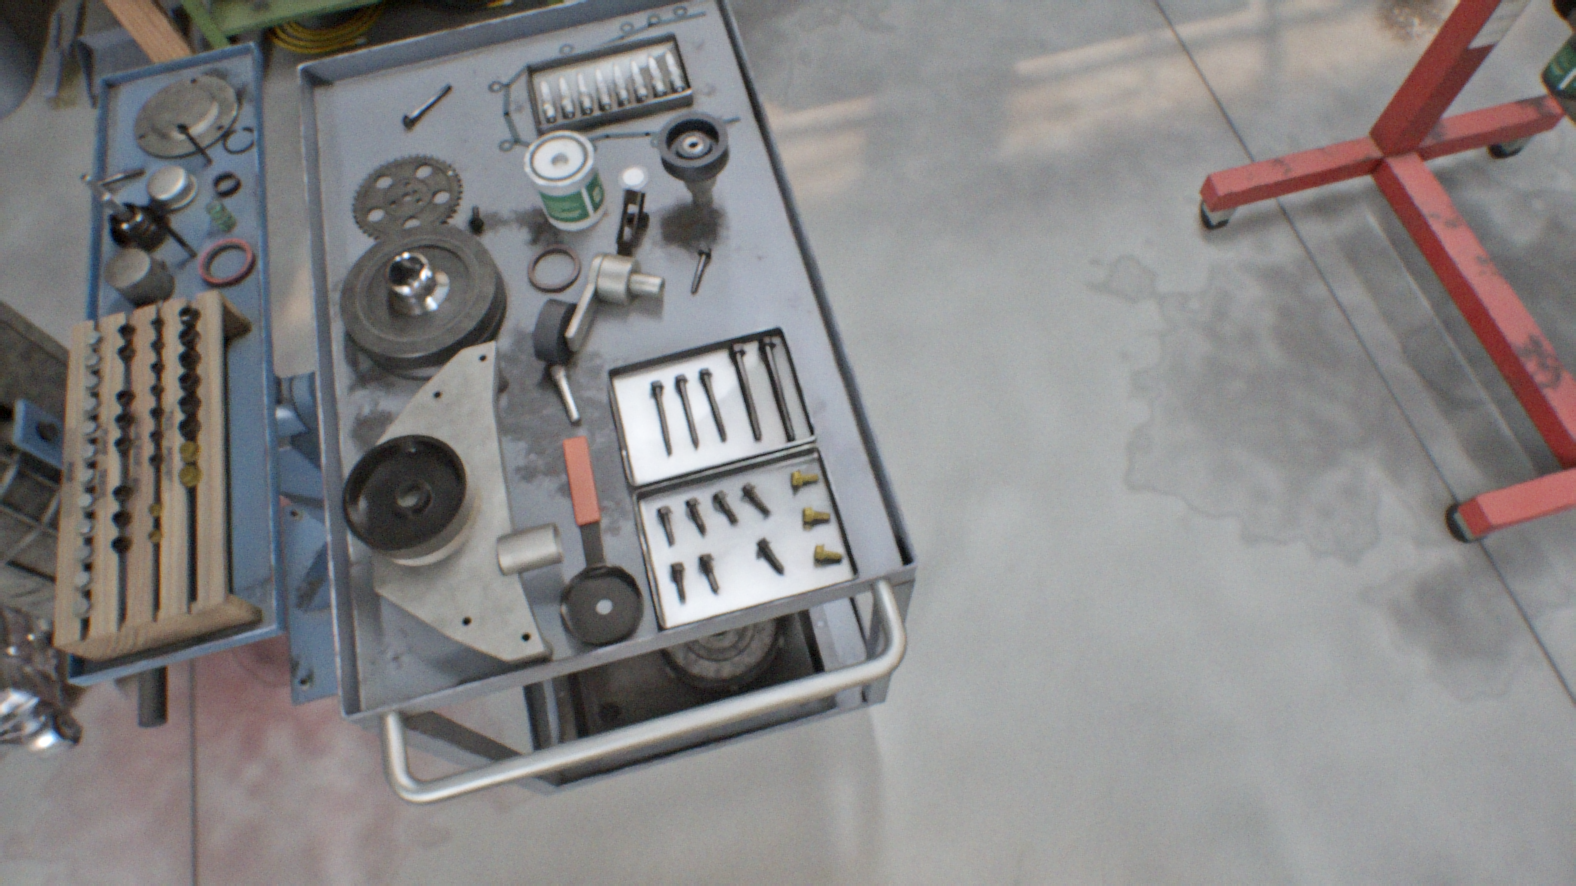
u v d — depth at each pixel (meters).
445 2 2.490
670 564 0.971
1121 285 2.068
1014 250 2.116
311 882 1.646
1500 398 1.926
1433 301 2.023
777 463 1.026
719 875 1.626
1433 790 1.634
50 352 1.245
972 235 2.136
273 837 1.679
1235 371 1.974
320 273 1.135
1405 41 2.322
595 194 1.133
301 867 1.657
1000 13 2.409
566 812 1.677
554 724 1.586
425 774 1.712
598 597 0.975
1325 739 1.675
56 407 1.261
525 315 1.120
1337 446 1.898
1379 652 1.732
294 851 1.668
